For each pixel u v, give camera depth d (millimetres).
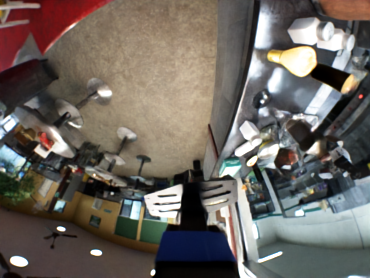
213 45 769
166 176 3671
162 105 1365
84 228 2513
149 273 1184
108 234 2531
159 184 3958
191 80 1088
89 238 1979
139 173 2235
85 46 627
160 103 1338
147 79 1063
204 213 90
